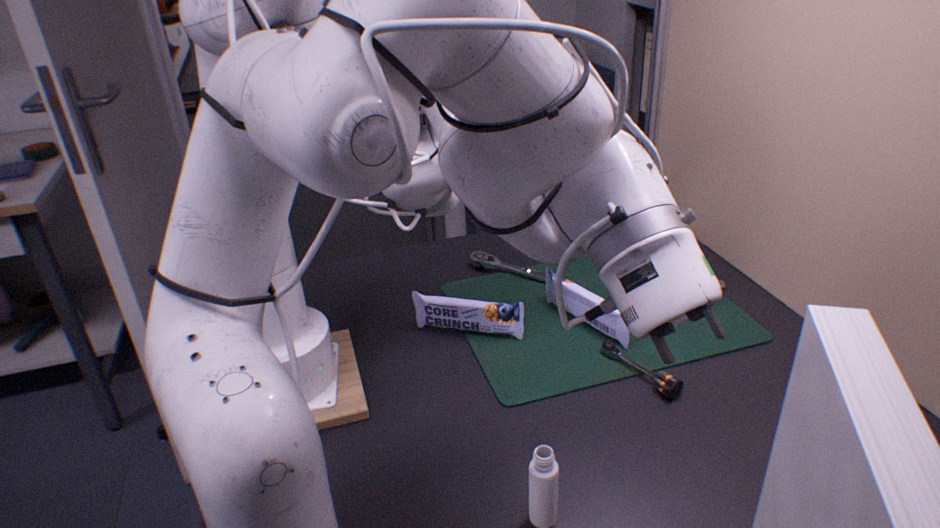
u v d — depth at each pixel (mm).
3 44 2000
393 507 665
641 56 1556
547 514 623
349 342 890
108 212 1410
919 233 719
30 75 2059
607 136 441
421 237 3026
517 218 470
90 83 1437
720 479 678
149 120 1905
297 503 397
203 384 389
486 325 893
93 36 1515
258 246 462
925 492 297
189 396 388
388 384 833
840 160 805
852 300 827
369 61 315
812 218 867
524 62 373
